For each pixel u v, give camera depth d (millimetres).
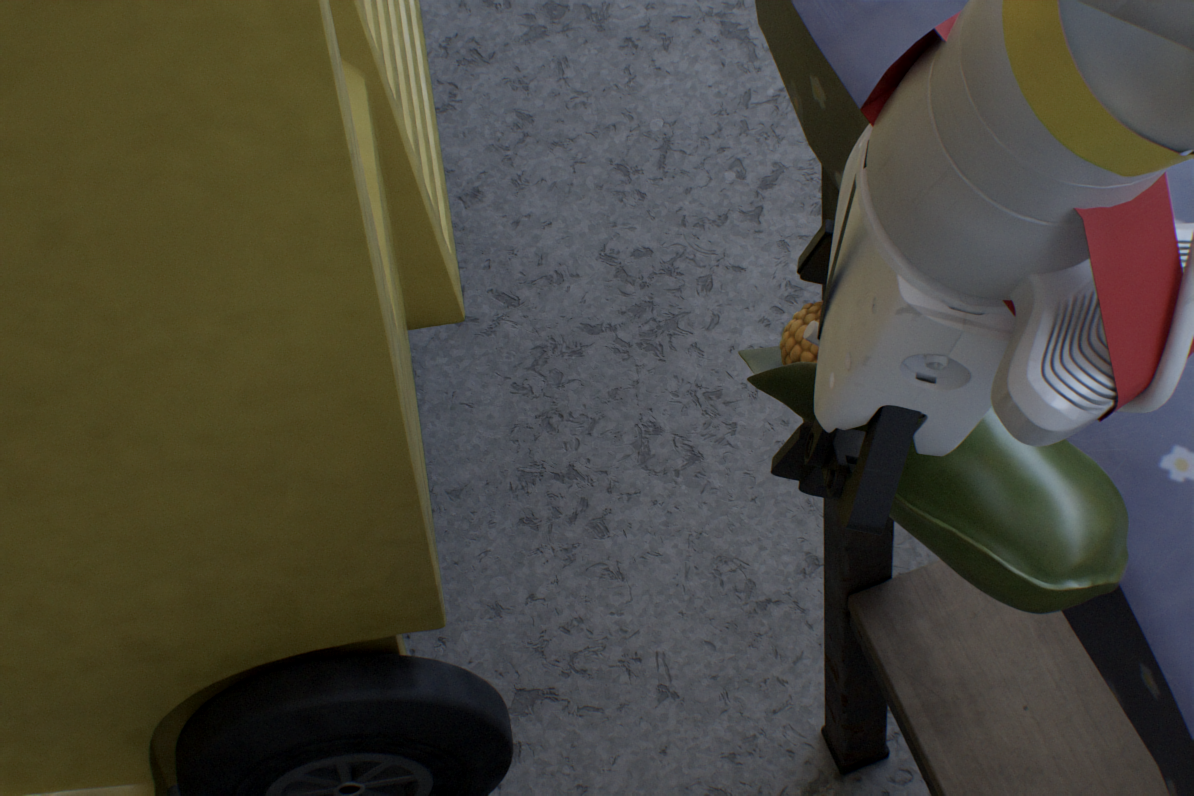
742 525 1926
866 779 1826
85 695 1669
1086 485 978
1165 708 1031
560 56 2138
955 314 849
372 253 1356
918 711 1585
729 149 2085
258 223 1317
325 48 1222
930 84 798
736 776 1833
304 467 1497
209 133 1257
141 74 1218
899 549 1909
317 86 1241
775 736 1846
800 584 1900
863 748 1810
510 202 2073
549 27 2153
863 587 1629
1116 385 816
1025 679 1591
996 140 769
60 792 1764
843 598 1634
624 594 1905
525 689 1874
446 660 1889
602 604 1902
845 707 1751
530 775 1843
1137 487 1054
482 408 1986
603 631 1892
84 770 1748
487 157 2095
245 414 1447
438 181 1823
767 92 2109
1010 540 974
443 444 1973
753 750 1842
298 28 1208
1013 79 750
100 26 1189
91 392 1411
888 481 909
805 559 1910
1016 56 745
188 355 1396
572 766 1844
